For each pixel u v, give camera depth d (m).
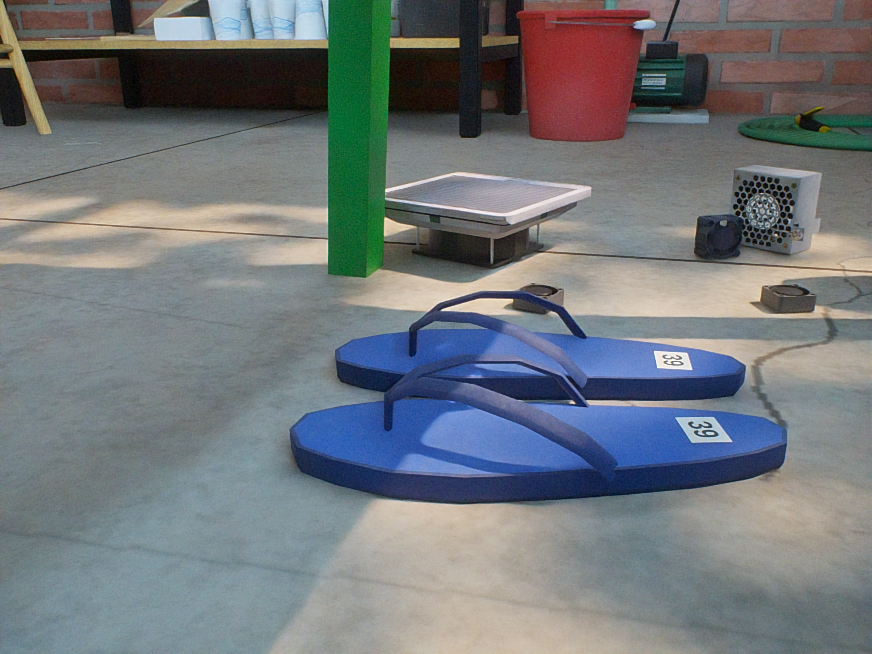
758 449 0.420
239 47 1.826
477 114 1.721
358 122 0.715
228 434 0.476
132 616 0.329
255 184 1.245
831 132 1.640
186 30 1.892
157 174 1.341
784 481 0.421
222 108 2.459
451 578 0.350
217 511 0.400
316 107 2.394
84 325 0.656
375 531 0.383
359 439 0.435
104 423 0.491
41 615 0.330
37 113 1.859
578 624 0.322
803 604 0.332
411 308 0.687
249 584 0.347
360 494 0.414
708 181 1.231
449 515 0.395
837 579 0.347
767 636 0.315
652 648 0.309
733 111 2.092
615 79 1.625
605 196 1.130
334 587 0.345
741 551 0.366
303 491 0.417
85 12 2.492
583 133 1.659
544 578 0.349
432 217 0.786
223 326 0.650
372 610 0.331
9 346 0.613
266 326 0.649
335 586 0.346
